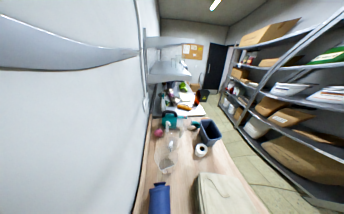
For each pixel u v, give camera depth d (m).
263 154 1.231
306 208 0.994
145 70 0.657
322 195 1.017
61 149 0.110
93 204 0.161
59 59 0.105
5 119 0.085
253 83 1.438
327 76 1.090
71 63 0.114
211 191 0.323
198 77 3.233
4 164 0.088
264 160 1.261
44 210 0.112
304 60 1.187
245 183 0.429
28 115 0.091
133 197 0.324
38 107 0.095
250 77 1.771
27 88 0.091
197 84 3.090
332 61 0.920
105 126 0.191
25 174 0.096
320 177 1.006
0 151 0.086
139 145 0.476
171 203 0.356
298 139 0.967
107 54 0.185
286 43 1.313
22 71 0.091
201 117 0.941
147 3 0.615
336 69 1.069
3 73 0.086
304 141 0.956
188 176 0.450
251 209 0.309
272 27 1.233
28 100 0.091
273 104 1.177
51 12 0.113
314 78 1.131
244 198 0.322
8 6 0.095
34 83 0.094
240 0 1.463
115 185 0.212
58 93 0.105
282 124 1.096
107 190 0.187
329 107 0.853
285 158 1.100
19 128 0.089
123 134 0.292
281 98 1.028
